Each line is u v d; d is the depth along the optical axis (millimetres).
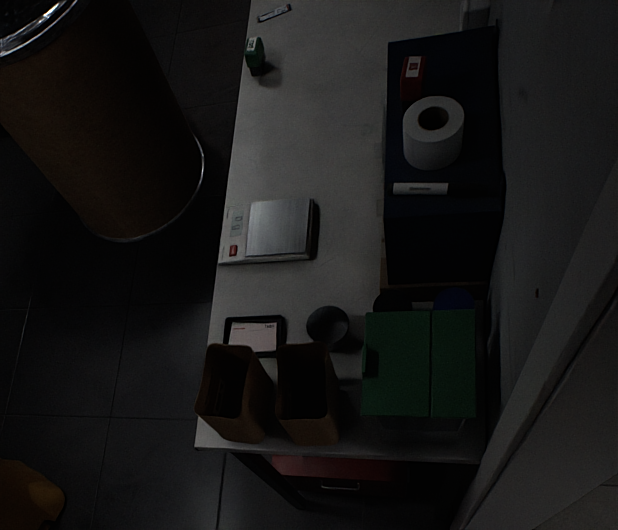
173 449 2055
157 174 2129
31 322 2416
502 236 802
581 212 404
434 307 925
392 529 1763
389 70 897
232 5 2623
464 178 806
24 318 2434
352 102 1197
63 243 2492
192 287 2232
